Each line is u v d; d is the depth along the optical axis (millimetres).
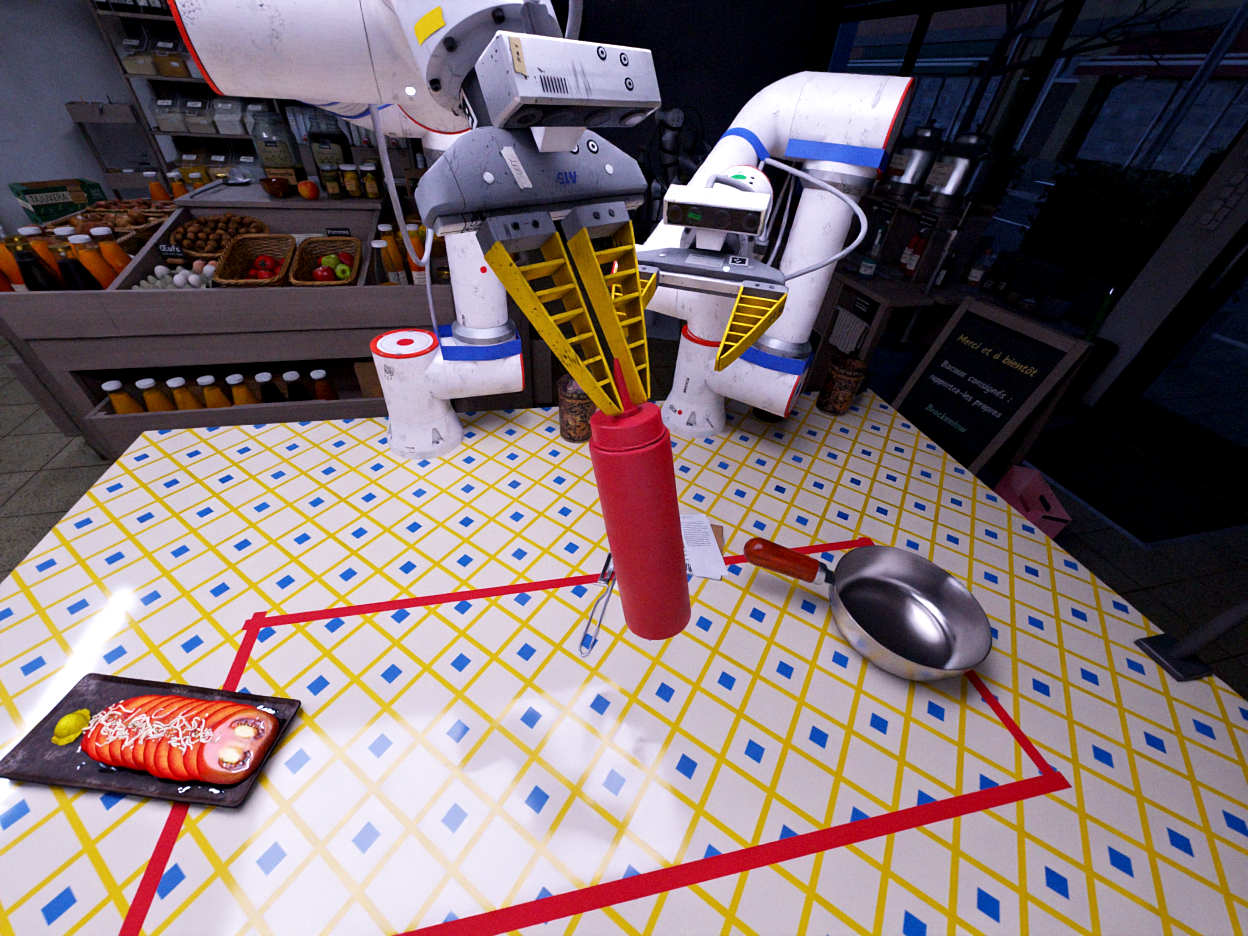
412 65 318
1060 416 3009
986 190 3556
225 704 527
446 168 225
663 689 602
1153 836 511
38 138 3851
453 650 625
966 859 485
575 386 919
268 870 446
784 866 472
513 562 743
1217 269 2420
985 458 1975
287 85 314
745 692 606
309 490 839
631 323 294
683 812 502
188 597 661
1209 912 465
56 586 662
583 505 852
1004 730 589
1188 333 2544
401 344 838
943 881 470
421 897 438
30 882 429
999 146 3404
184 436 933
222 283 1594
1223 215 2364
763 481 936
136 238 2064
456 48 233
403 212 2738
